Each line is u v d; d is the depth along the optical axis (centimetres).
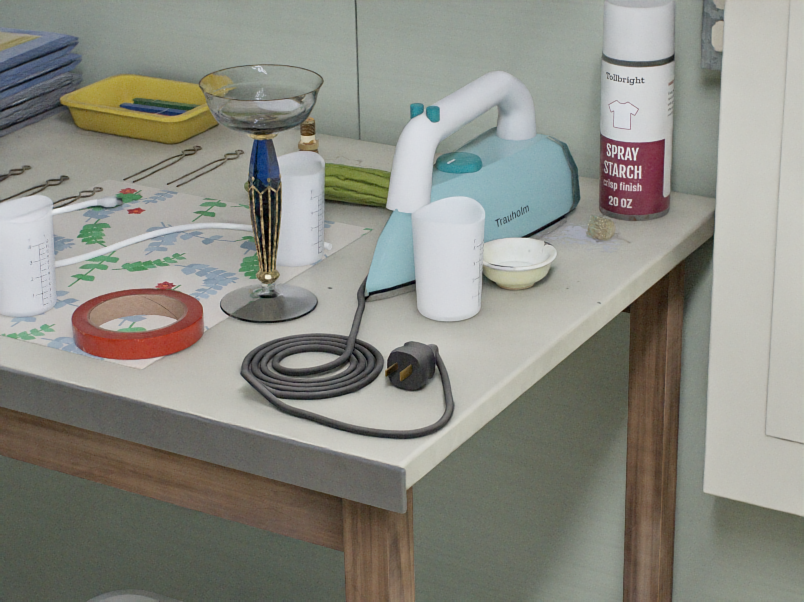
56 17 222.0
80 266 172.8
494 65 194.7
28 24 224.5
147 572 246.5
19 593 260.7
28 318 162.2
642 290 170.2
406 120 202.4
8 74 207.7
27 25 224.7
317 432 141.7
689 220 180.4
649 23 173.4
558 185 178.3
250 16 208.0
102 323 160.6
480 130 198.2
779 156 165.1
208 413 145.0
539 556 213.4
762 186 166.8
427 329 158.5
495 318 160.3
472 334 157.4
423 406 145.3
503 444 210.6
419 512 220.0
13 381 152.8
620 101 176.6
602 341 199.5
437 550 220.6
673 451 193.3
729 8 162.7
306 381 148.6
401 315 161.3
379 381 149.5
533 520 212.1
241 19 208.7
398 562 145.6
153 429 146.7
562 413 205.2
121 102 216.5
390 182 165.9
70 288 168.1
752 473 177.3
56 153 202.7
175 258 174.1
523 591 216.3
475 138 179.8
